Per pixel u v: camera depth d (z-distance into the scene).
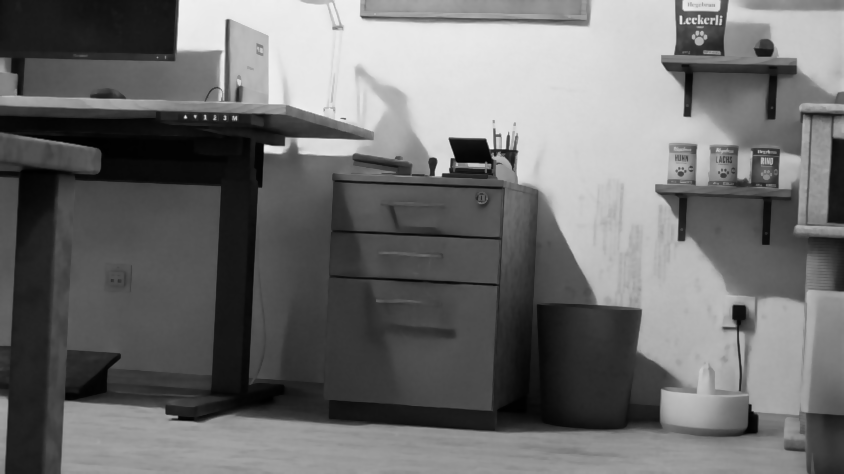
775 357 4.314
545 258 4.450
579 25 4.439
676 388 4.240
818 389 3.359
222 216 4.136
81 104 3.825
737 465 3.505
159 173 4.405
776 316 4.315
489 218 3.901
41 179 1.199
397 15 4.533
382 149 4.553
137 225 4.707
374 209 3.962
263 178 4.627
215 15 4.665
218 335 4.133
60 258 1.207
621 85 4.412
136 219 4.708
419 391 3.932
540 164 4.457
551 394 4.132
